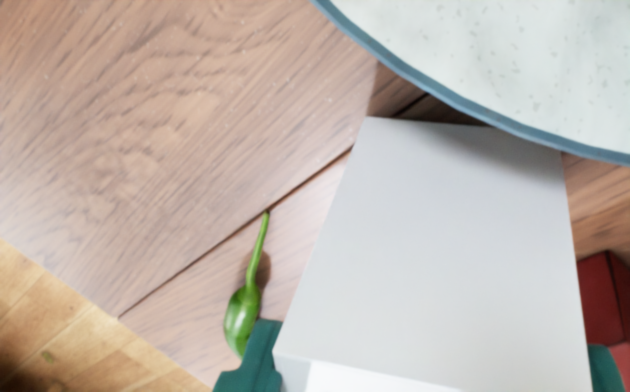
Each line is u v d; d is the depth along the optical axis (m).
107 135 0.286
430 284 0.157
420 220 0.179
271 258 0.312
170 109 0.263
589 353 0.147
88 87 0.268
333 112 0.238
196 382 2.035
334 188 0.266
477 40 0.130
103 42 0.249
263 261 0.316
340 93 0.231
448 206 0.184
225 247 0.318
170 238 0.326
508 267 0.160
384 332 0.145
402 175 0.199
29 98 0.285
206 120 0.261
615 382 0.138
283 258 0.309
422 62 0.125
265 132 0.256
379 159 0.208
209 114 0.258
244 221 0.299
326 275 0.162
